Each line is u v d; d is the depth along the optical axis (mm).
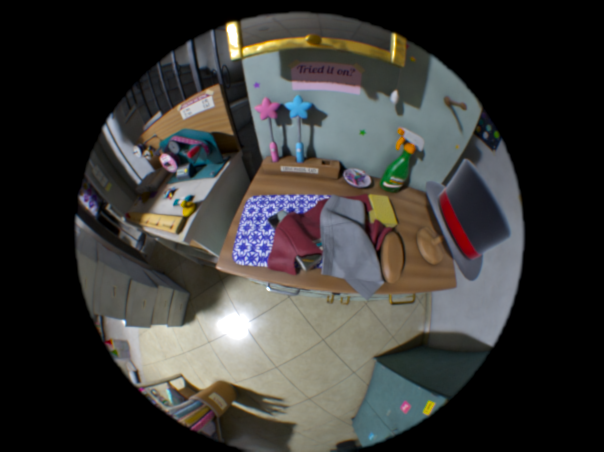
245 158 523
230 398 442
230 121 324
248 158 522
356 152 367
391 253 257
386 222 310
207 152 330
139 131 238
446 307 606
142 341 575
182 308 885
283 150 408
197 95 200
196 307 951
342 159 404
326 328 898
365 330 861
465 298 430
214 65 380
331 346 823
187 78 315
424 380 197
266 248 315
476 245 111
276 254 295
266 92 227
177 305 827
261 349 818
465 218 128
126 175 498
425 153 273
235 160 431
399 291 256
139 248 1214
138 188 374
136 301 406
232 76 559
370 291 262
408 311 881
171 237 273
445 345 411
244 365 732
